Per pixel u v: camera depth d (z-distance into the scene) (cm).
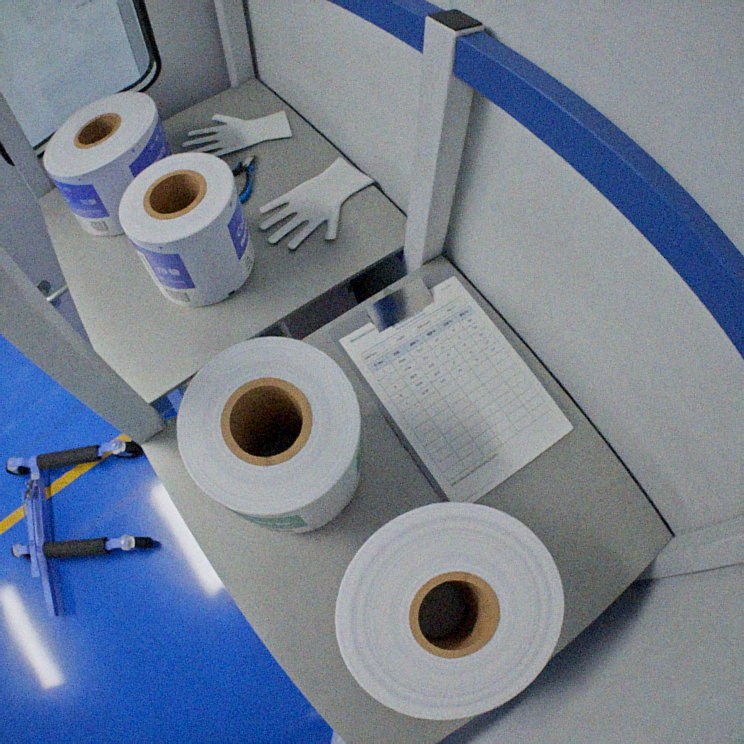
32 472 195.2
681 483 60.6
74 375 50.6
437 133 57.2
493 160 60.2
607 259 53.2
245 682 173.9
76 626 178.7
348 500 66.7
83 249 85.1
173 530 196.8
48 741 154.9
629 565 64.4
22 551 176.4
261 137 93.3
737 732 25.6
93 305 80.5
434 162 61.7
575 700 52.2
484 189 65.7
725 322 36.0
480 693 45.6
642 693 40.8
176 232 64.4
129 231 64.7
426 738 56.0
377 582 50.5
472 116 58.0
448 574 50.6
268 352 55.9
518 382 74.7
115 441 195.6
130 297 80.9
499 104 45.7
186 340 77.8
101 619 181.0
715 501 54.7
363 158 89.3
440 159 61.1
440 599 63.8
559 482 69.4
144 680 171.7
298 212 86.4
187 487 69.4
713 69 26.6
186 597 186.6
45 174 88.0
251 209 87.2
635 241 47.7
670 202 35.2
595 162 40.0
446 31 43.5
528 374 75.1
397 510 68.3
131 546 181.3
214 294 77.9
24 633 174.6
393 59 62.7
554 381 75.1
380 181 89.3
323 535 67.1
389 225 85.6
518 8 39.3
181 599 186.2
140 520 198.0
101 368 54.6
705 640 39.9
